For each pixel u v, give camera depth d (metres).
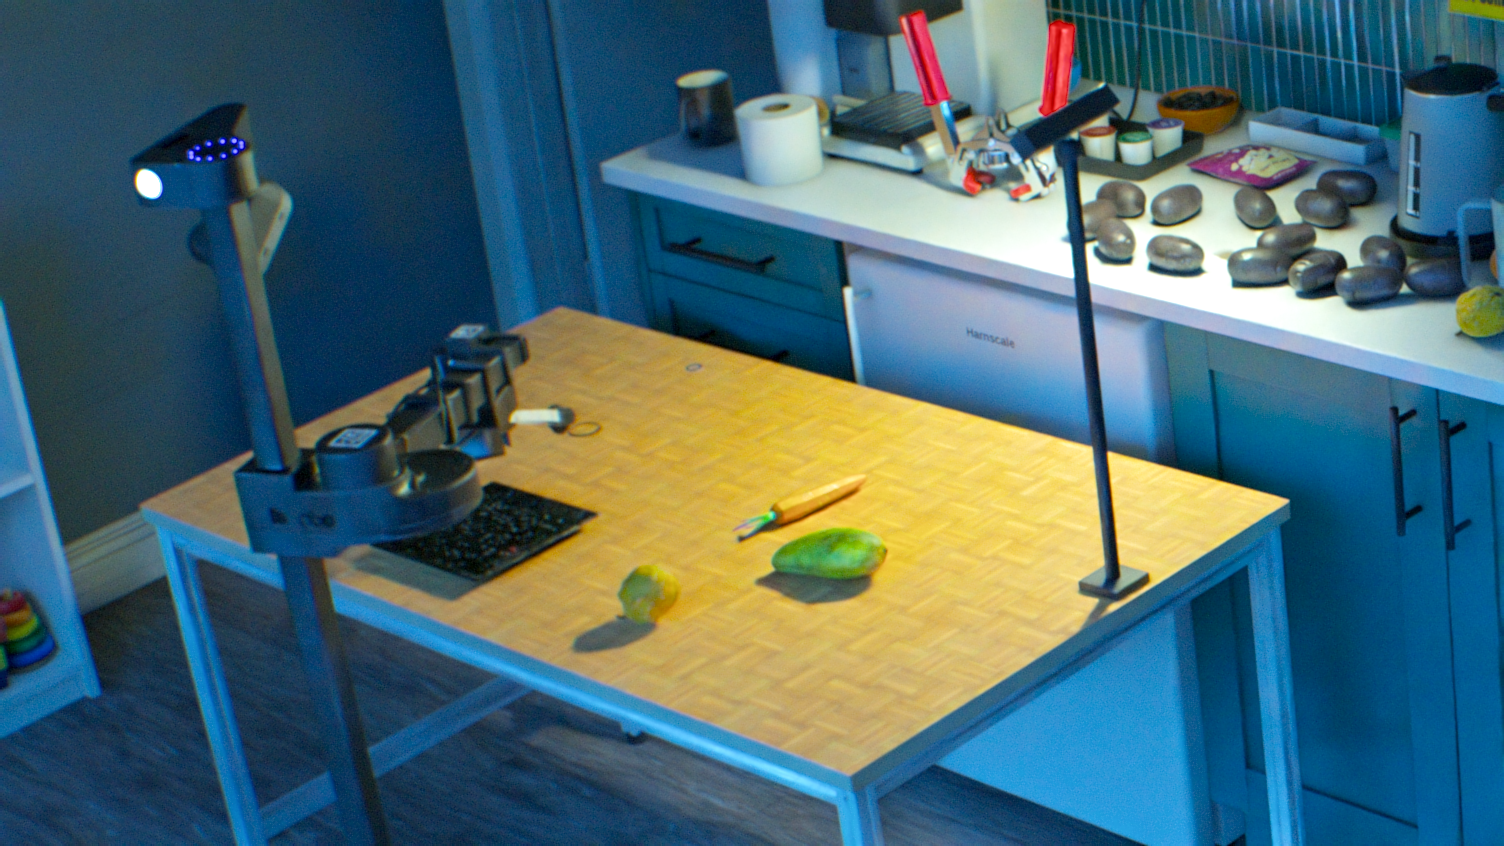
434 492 3.254
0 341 4.744
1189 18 4.554
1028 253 4.079
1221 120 4.440
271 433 3.210
